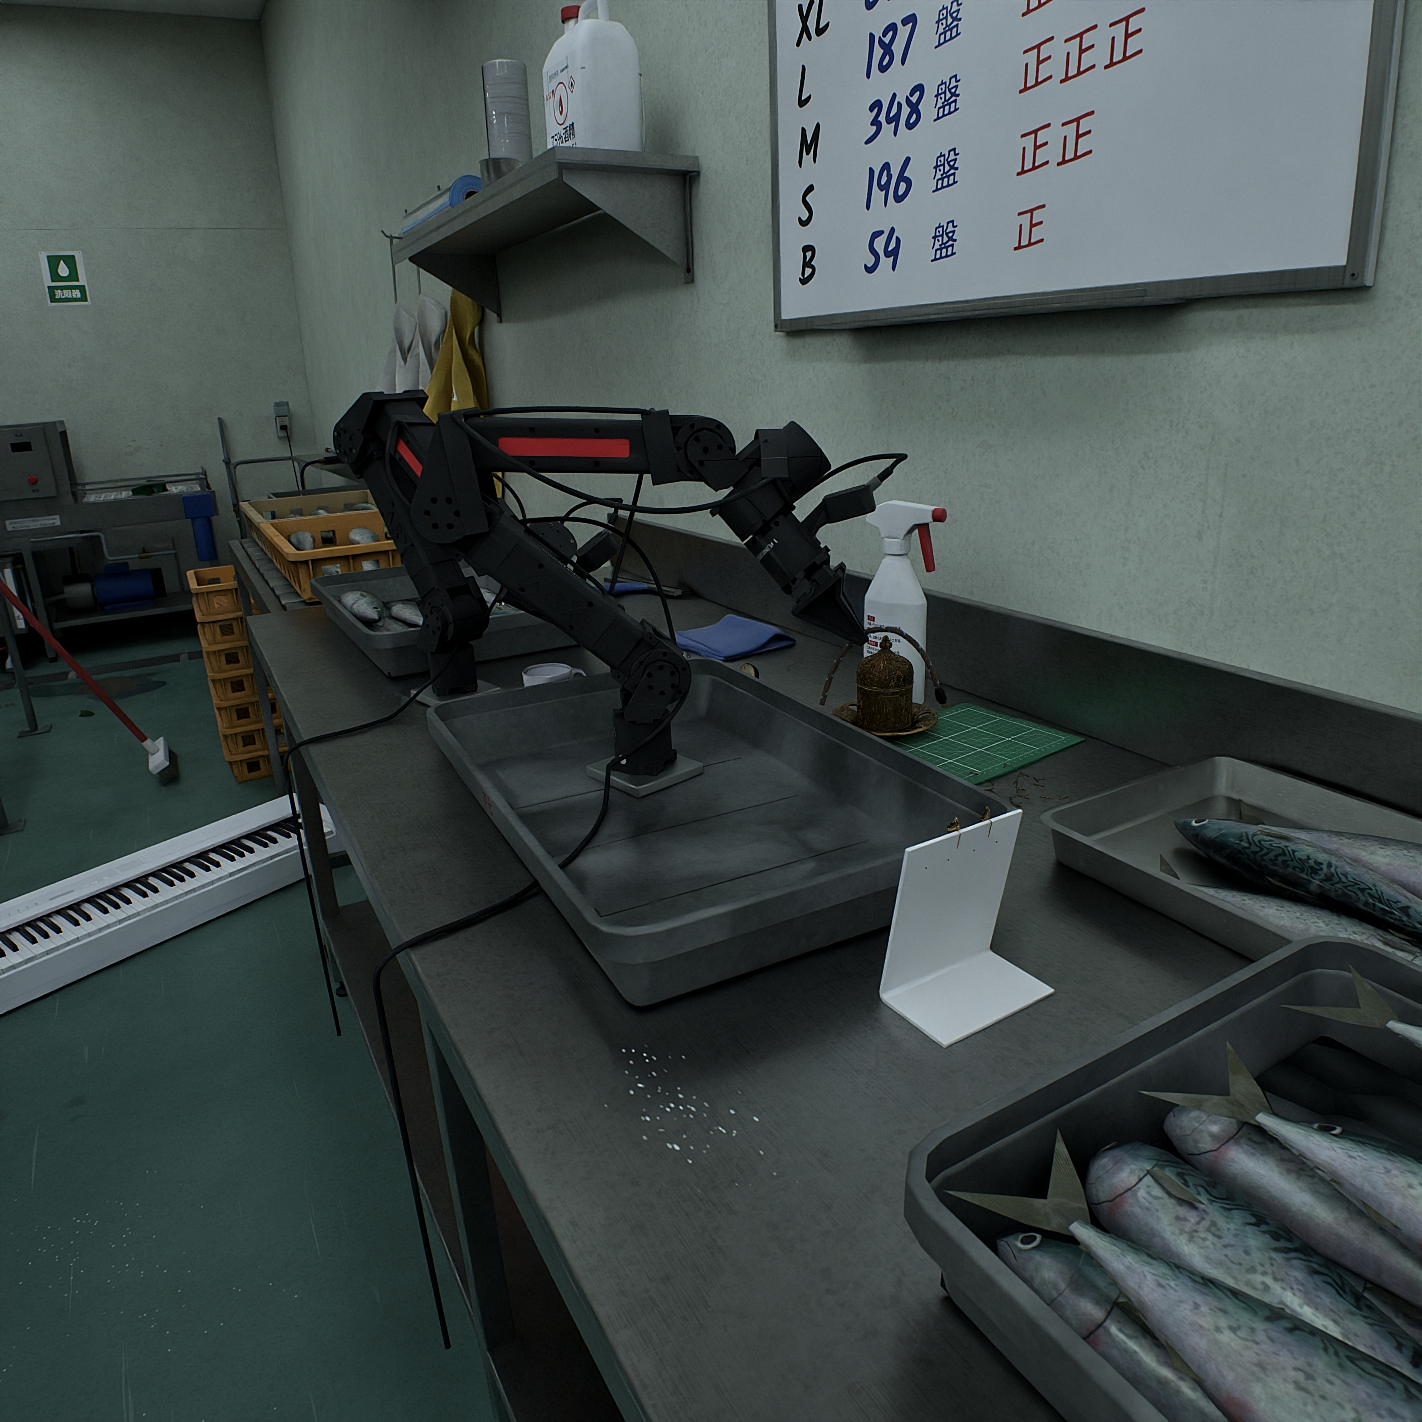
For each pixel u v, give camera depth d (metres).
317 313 5.142
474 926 0.777
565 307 2.253
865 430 1.404
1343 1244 0.410
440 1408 1.242
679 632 1.598
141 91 5.046
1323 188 0.788
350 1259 1.472
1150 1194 0.434
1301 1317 0.370
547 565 0.948
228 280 5.509
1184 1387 0.360
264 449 5.849
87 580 5.143
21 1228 1.524
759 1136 0.551
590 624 0.972
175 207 5.279
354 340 4.413
